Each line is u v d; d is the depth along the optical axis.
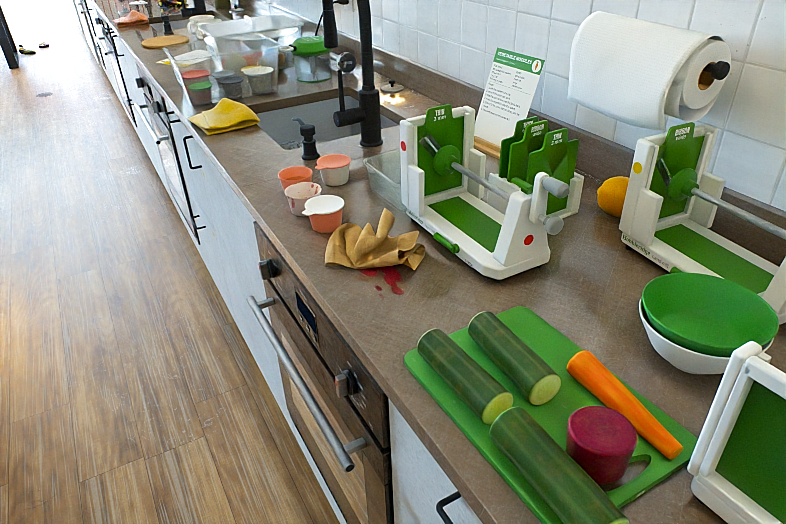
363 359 0.793
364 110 1.343
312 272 0.944
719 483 0.543
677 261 0.873
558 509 0.535
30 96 5.020
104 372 2.083
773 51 0.846
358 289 0.900
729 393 0.497
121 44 2.943
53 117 4.518
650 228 0.890
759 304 0.713
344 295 0.888
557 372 0.720
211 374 2.055
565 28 1.180
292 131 1.794
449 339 0.718
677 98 0.867
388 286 0.904
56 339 2.248
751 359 0.471
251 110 1.557
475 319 0.751
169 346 2.190
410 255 0.941
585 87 1.004
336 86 1.813
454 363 0.681
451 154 0.999
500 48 1.301
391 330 0.815
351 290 0.898
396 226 1.061
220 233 1.810
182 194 2.506
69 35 7.168
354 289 0.900
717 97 0.941
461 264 0.948
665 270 0.913
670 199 0.945
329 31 1.417
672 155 0.894
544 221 0.816
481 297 0.871
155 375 2.061
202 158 1.690
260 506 1.609
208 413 1.902
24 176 3.579
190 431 1.841
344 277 0.929
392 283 0.909
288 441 1.794
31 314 2.389
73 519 1.596
